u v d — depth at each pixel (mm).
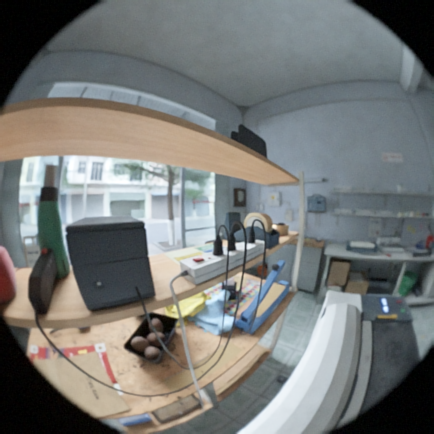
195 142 268
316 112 1793
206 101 2109
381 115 938
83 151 196
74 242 103
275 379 504
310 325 1075
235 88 2127
